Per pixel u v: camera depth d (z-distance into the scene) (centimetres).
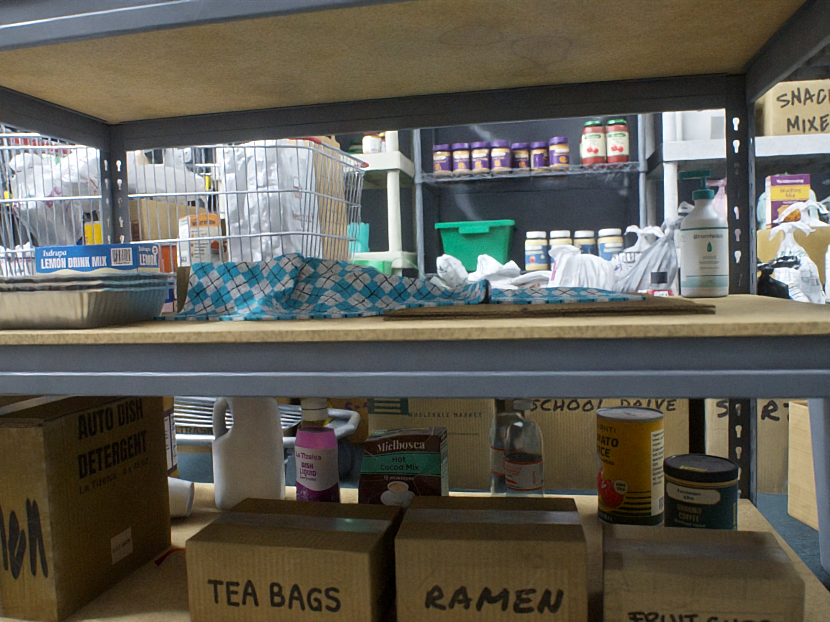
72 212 156.8
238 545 78.6
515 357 65.9
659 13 85.9
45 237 167.6
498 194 318.1
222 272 98.8
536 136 313.2
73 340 74.8
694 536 80.0
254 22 85.1
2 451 81.0
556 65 107.4
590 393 63.8
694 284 107.3
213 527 84.1
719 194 250.6
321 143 150.3
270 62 101.4
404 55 100.4
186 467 200.3
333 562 76.0
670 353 63.2
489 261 219.5
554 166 269.8
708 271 106.1
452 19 86.4
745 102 114.6
